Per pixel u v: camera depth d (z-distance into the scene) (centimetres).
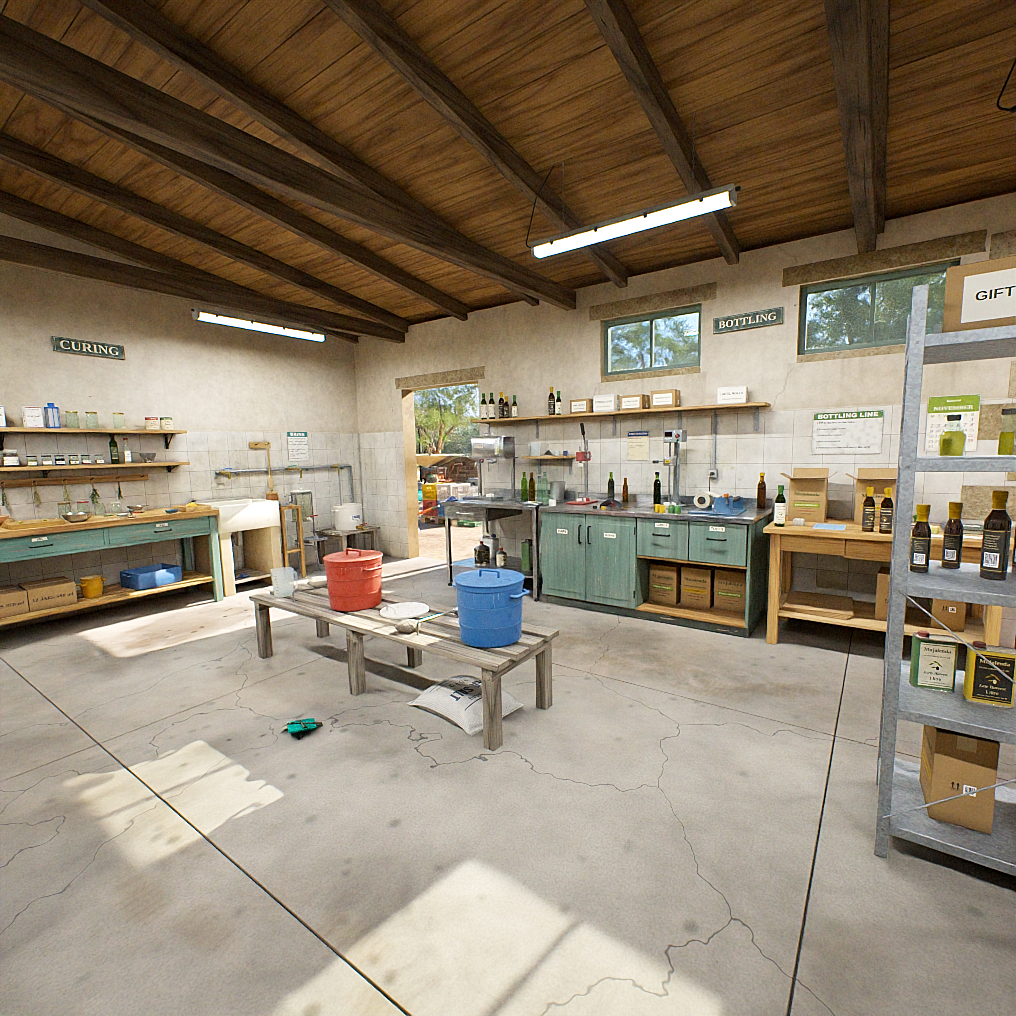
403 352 621.0
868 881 161.2
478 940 144.6
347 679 312.4
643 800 200.2
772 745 234.7
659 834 182.5
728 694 283.4
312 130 302.8
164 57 246.3
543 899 157.3
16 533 366.3
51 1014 127.8
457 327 568.8
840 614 335.6
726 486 424.7
